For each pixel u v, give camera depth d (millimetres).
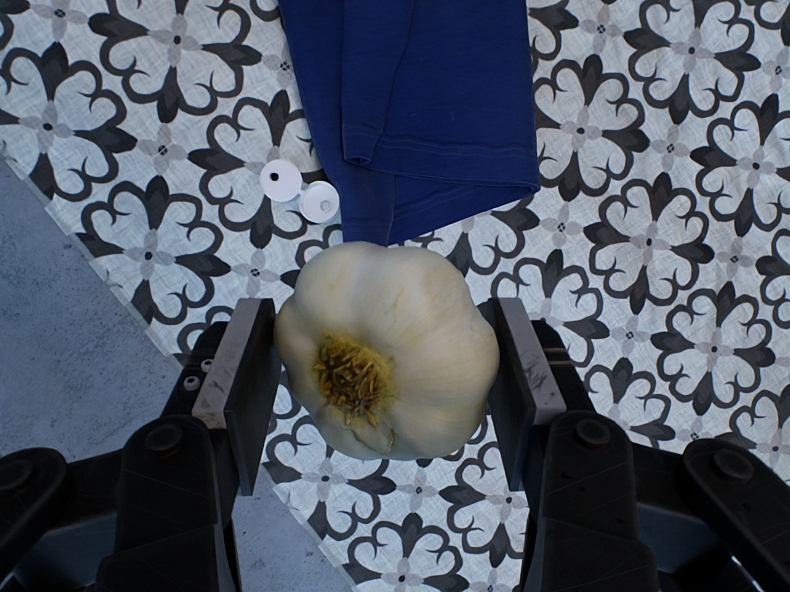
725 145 406
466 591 419
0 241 357
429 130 371
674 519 75
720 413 428
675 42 394
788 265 422
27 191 355
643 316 413
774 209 416
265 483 393
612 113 394
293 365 109
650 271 410
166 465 74
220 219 370
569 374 99
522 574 82
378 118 356
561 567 57
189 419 81
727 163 408
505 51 363
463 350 94
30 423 370
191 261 371
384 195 369
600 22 386
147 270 368
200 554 58
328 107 354
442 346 94
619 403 418
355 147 345
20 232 357
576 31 385
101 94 354
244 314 107
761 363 428
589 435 78
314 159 373
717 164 407
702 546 76
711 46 397
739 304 421
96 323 369
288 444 391
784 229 419
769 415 434
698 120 401
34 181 354
